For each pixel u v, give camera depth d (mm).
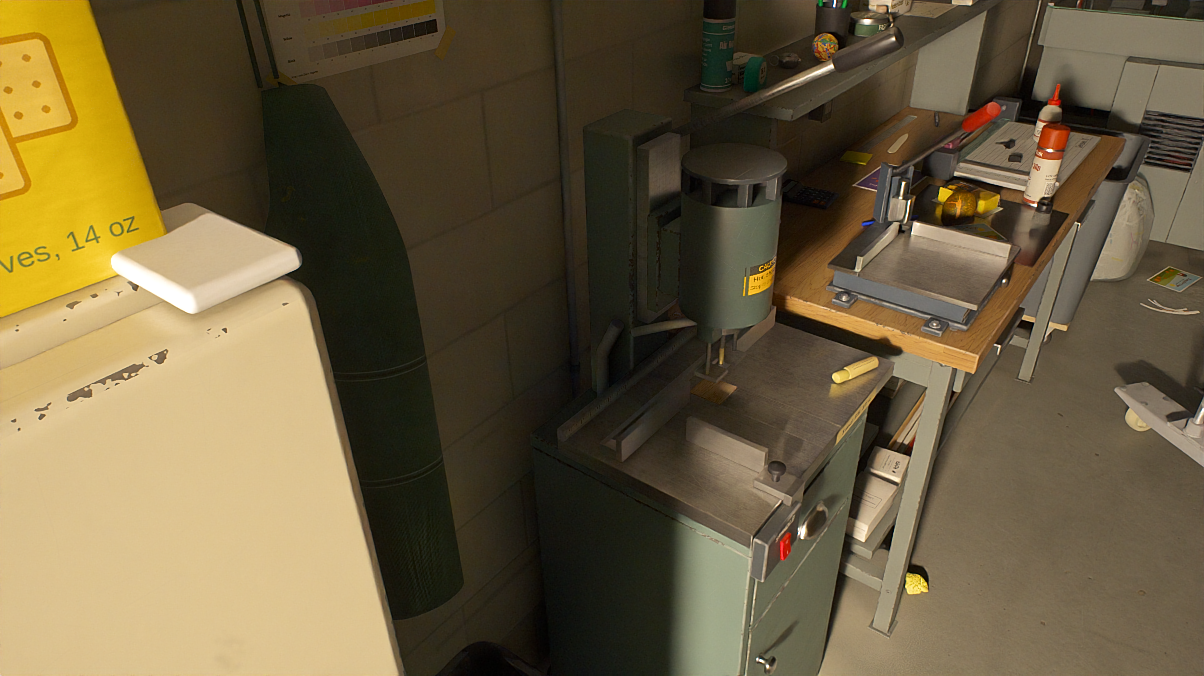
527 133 1411
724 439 1310
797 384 1494
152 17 882
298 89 965
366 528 476
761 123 1644
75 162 363
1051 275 2781
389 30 1123
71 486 329
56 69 346
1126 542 2338
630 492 1393
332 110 1013
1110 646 2050
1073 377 3018
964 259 1743
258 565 419
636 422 1339
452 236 1344
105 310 381
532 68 1372
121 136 374
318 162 992
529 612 1931
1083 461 2630
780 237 2014
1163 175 3617
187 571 385
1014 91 4305
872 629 2104
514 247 1478
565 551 1605
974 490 2530
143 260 381
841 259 1756
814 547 1569
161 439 354
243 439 388
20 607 328
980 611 2148
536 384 1665
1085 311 3410
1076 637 2074
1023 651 2043
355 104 1119
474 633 1769
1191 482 2538
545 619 2005
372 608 500
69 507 331
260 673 443
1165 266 3725
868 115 2699
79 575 343
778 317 1871
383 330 1099
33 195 355
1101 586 2208
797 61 1817
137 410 341
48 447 317
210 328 362
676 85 1734
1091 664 2008
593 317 1513
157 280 366
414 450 1198
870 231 1869
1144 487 2524
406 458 1196
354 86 1108
